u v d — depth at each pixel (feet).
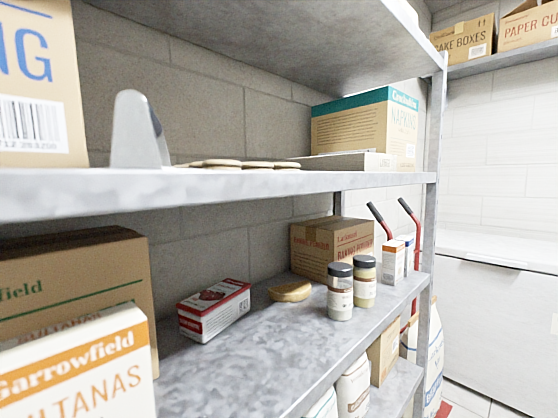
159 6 1.694
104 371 0.898
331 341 1.856
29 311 1.093
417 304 5.354
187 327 1.881
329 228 2.778
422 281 2.885
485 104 5.956
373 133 2.573
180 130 2.179
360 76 2.935
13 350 0.808
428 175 2.712
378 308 2.307
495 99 5.821
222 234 2.562
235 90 2.537
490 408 4.570
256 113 2.744
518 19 4.806
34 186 0.575
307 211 3.518
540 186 5.459
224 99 2.457
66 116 1.020
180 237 2.262
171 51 2.078
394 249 2.714
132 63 1.887
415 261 4.719
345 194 4.199
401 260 2.844
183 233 2.279
